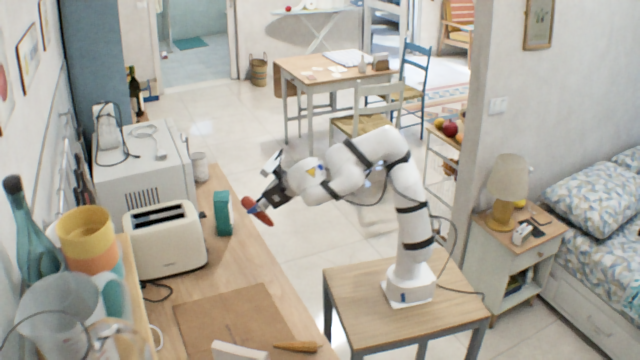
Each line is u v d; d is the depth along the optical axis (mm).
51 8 1478
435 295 1472
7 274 546
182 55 7221
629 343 1906
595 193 2249
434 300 1452
